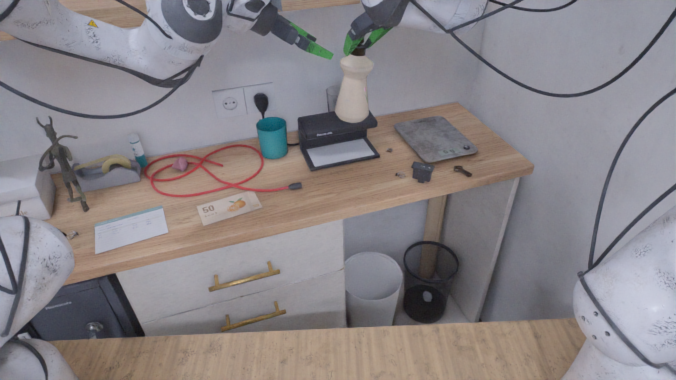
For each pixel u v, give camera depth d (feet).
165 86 2.281
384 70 4.328
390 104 4.585
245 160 3.918
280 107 4.184
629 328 1.308
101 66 3.462
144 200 3.473
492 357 2.486
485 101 4.652
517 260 4.683
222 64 3.768
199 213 3.331
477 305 5.203
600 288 1.390
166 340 2.593
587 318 1.421
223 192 3.546
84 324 3.474
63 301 3.278
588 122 3.419
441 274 5.607
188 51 2.030
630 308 1.309
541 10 2.103
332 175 3.721
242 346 2.557
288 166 3.836
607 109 3.229
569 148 3.660
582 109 3.449
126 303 3.627
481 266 4.930
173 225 3.233
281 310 3.720
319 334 2.616
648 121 2.942
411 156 3.945
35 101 1.523
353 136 4.088
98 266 2.916
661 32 1.397
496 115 4.519
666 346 1.284
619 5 2.972
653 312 1.280
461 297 5.562
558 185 3.871
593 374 1.792
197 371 2.435
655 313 1.278
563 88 3.590
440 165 3.826
